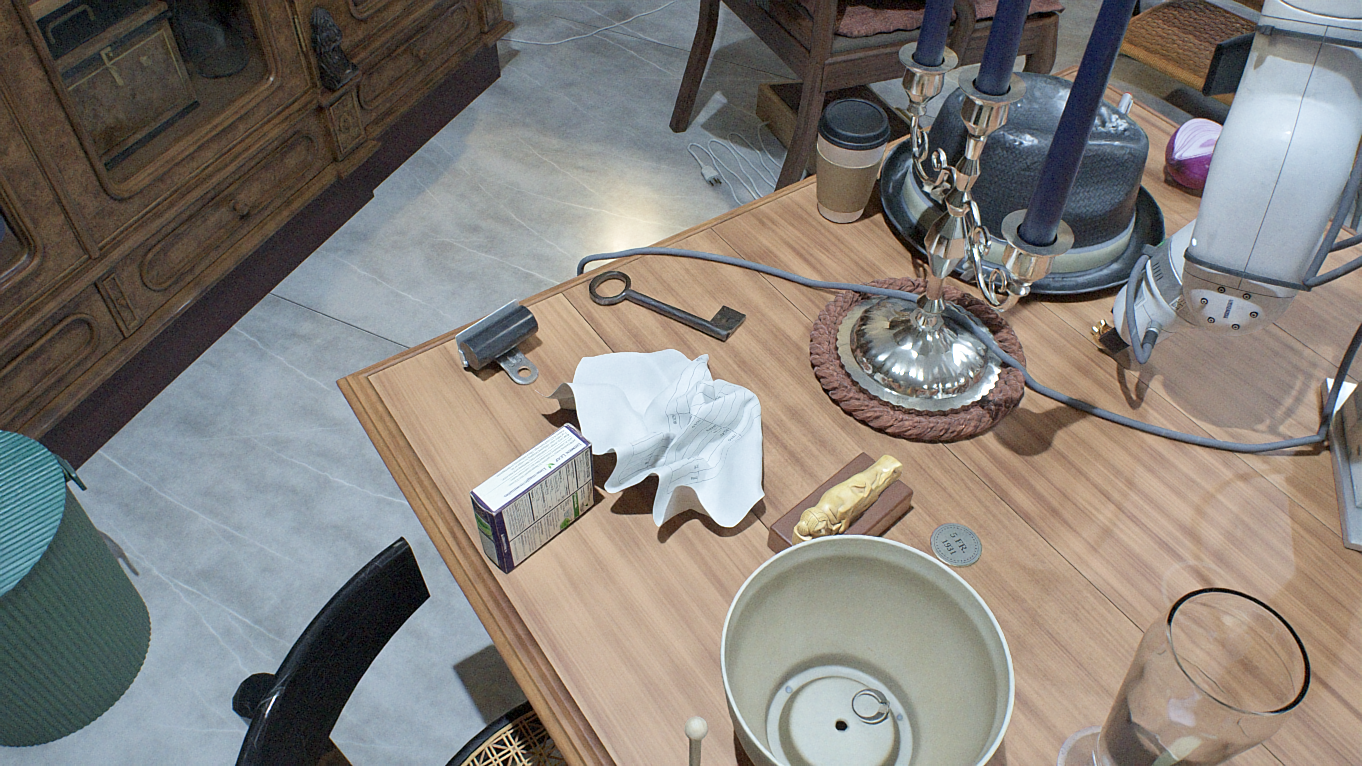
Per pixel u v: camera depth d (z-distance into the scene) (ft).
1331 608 2.278
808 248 3.085
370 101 6.835
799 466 2.529
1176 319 2.536
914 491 2.483
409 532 5.292
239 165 5.781
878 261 3.051
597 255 3.072
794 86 7.693
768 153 7.551
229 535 5.256
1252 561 2.361
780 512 2.435
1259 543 2.395
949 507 2.453
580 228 6.963
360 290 6.514
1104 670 2.171
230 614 4.950
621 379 2.683
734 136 7.723
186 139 5.440
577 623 2.229
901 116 7.680
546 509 2.274
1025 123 2.992
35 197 4.712
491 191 7.221
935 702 2.020
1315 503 2.476
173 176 5.433
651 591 2.286
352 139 6.622
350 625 2.264
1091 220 2.899
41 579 3.946
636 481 2.340
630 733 2.064
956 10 5.959
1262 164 2.038
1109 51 1.679
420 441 2.561
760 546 2.370
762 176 7.364
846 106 2.984
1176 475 2.528
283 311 6.374
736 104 8.017
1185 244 2.467
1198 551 2.378
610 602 2.265
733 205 7.160
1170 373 2.764
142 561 5.139
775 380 2.721
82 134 4.792
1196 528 2.422
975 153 2.242
